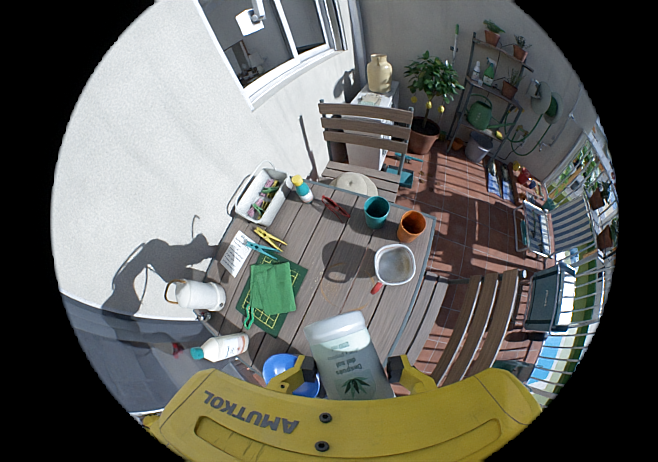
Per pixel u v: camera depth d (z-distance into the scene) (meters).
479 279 0.405
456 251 1.048
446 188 1.272
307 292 0.442
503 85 0.554
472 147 1.218
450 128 1.358
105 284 0.131
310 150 1.024
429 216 0.470
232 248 0.544
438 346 0.797
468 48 0.540
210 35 0.199
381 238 0.471
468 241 1.054
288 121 0.742
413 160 1.451
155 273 0.333
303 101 0.771
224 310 0.450
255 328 0.414
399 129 0.641
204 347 0.248
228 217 0.618
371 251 0.460
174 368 0.375
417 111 1.413
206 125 0.390
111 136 0.108
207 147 0.429
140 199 0.258
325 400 0.055
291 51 0.616
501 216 1.053
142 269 0.283
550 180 0.845
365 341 0.101
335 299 0.422
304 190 0.501
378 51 0.977
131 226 0.240
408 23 0.602
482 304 0.336
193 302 0.338
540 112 0.397
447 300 0.923
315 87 0.800
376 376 0.081
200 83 0.290
